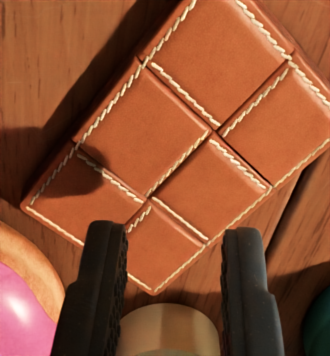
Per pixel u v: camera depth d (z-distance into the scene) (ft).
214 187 0.611
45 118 0.586
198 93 0.536
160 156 0.582
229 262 0.449
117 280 0.452
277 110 0.549
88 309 0.409
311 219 0.687
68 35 0.528
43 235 0.695
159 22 0.503
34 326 0.624
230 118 0.560
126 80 0.529
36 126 0.593
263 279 0.438
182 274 0.747
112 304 0.429
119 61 0.546
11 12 0.514
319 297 0.772
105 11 0.514
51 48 0.537
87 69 0.551
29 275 0.630
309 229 0.698
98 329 0.400
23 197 0.624
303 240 0.710
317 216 0.684
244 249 0.457
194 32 0.496
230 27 0.494
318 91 0.541
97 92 0.565
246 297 0.419
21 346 0.620
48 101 0.573
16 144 0.607
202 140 0.575
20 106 0.577
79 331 0.395
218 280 0.756
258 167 0.595
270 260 0.736
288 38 0.517
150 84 0.528
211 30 0.495
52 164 0.591
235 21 0.490
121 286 0.476
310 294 0.778
